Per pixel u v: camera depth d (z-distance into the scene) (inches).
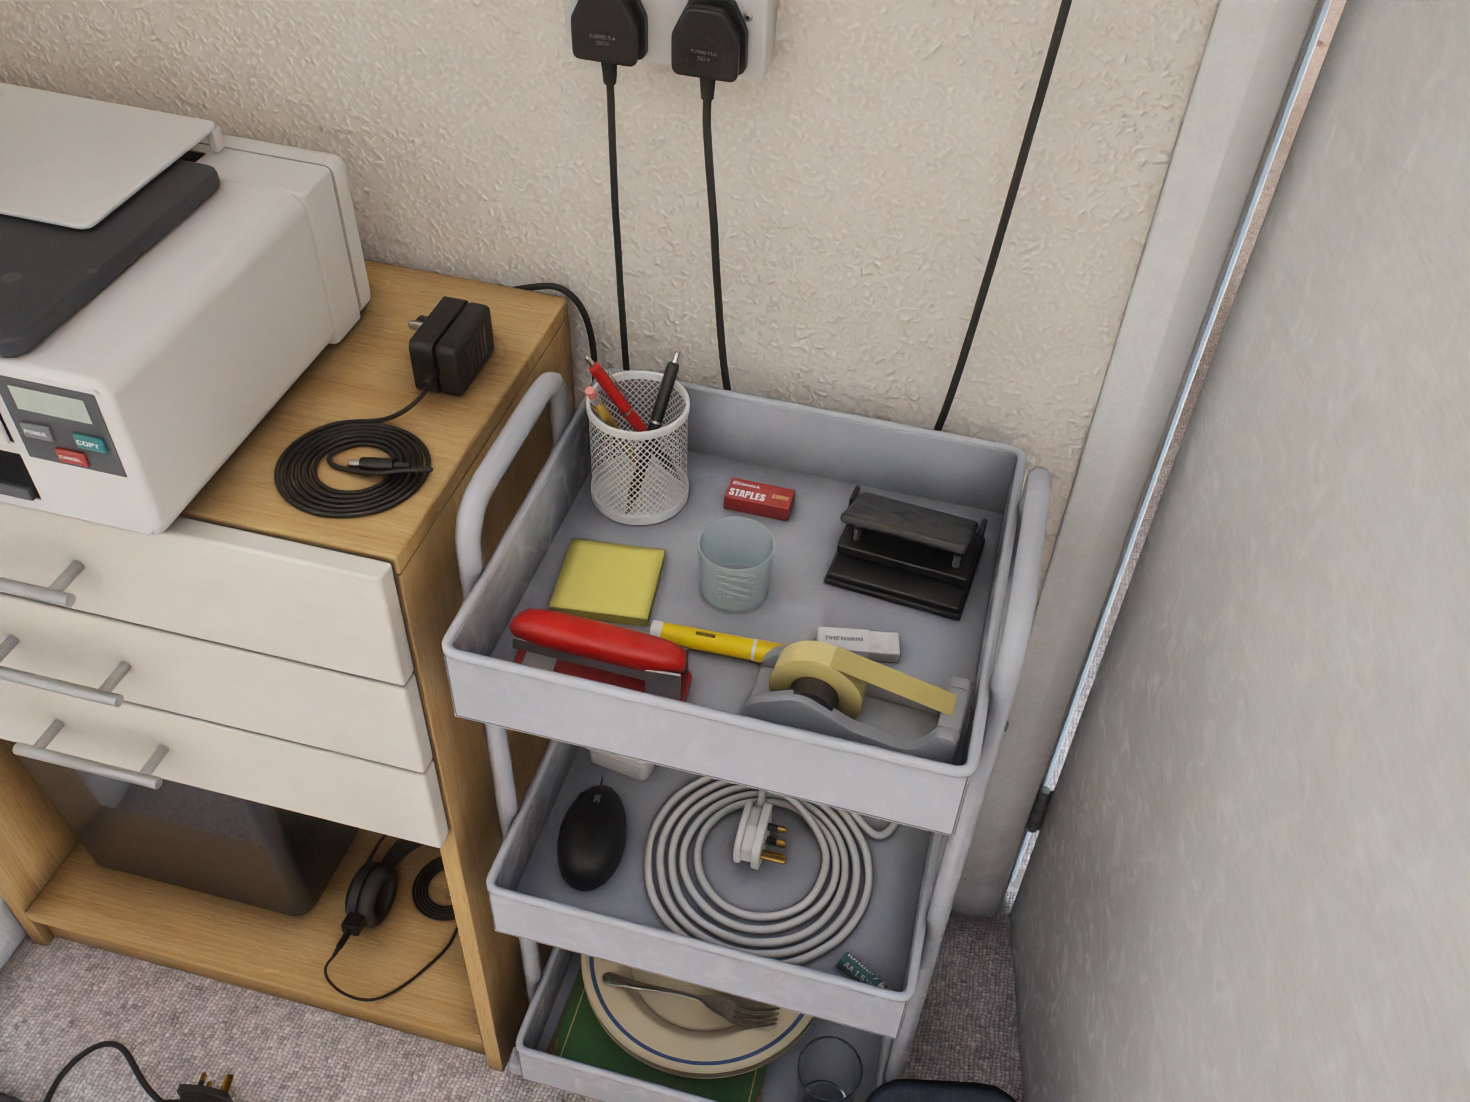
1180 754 38.25
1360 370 28.42
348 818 42.05
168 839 54.25
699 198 39.66
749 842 44.67
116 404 30.28
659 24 34.84
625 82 37.69
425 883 58.35
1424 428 25.36
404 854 58.95
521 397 40.14
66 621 38.19
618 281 40.22
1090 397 40.91
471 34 37.94
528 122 39.41
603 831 44.89
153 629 37.45
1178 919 37.26
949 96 35.49
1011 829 56.48
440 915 57.22
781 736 32.06
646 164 39.33
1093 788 47.84
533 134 39.65
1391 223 27.61
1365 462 27.77
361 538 33.95
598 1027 53.18
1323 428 30.08
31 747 41.58
